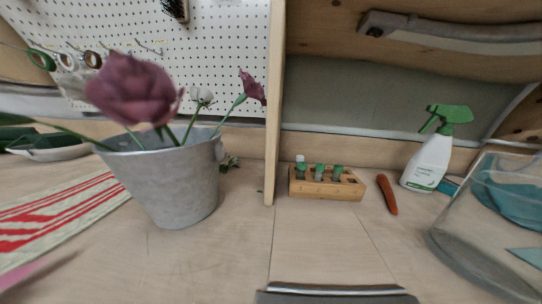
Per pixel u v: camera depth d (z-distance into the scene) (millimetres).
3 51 330
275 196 286
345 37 232
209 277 137
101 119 476
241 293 126
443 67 281
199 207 197
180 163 146
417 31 156
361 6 150
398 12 148
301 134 426
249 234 195
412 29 155
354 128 415
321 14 177
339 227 215
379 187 339
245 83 192
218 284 132
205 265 148
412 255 165
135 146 196
